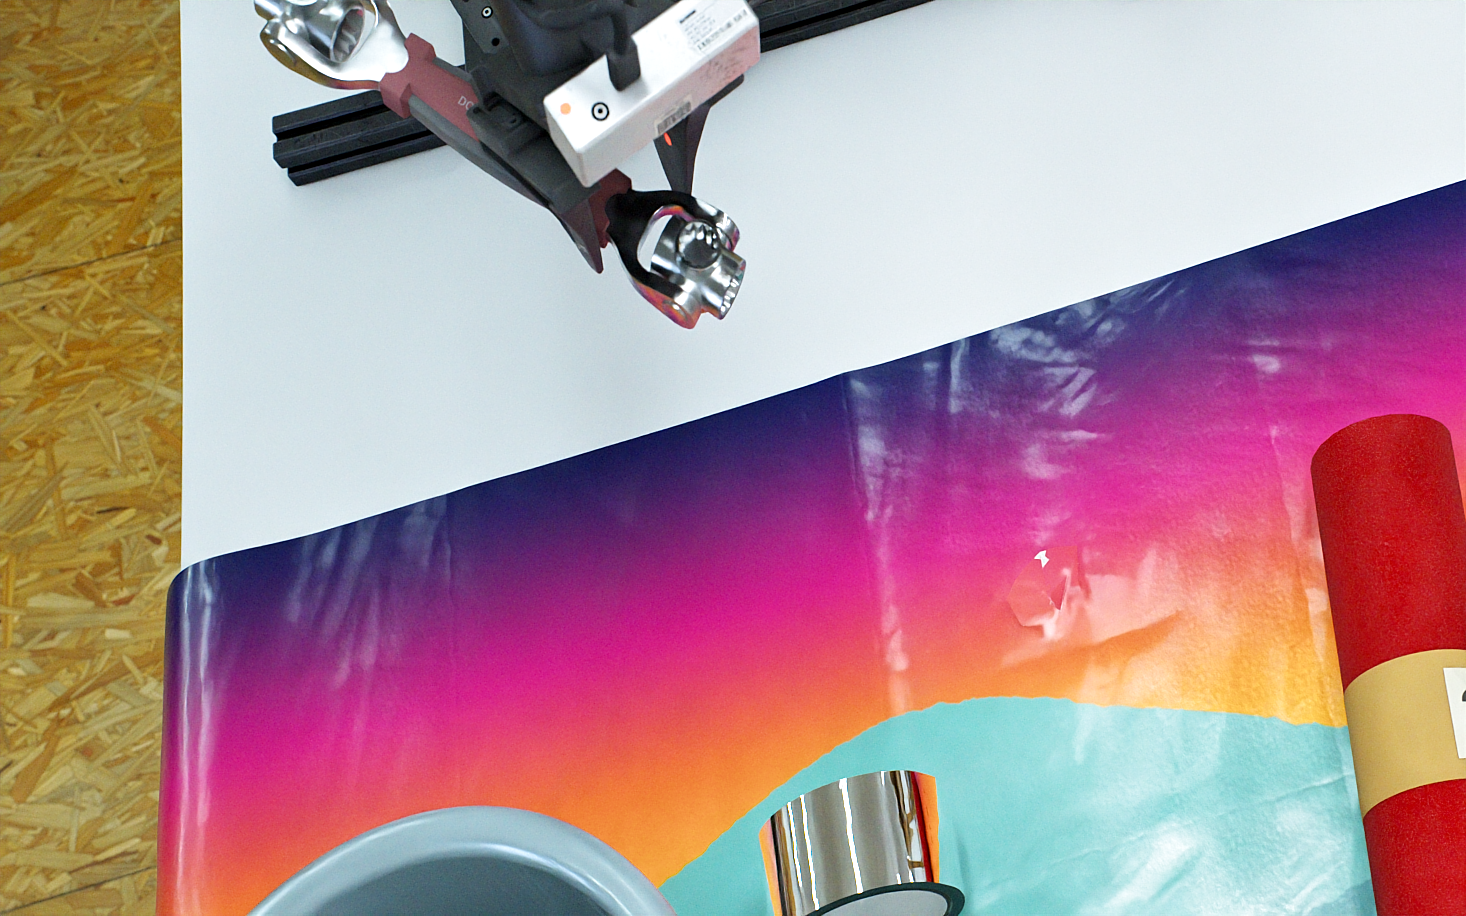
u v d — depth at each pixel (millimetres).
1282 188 1206
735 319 1230
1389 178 1198
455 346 1251
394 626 1184
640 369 1226
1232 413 1155
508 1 787
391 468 1225
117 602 2214
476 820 837
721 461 1194
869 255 1232
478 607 1181
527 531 1195
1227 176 1215
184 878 1142
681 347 1228
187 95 1350
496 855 836
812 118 1276
